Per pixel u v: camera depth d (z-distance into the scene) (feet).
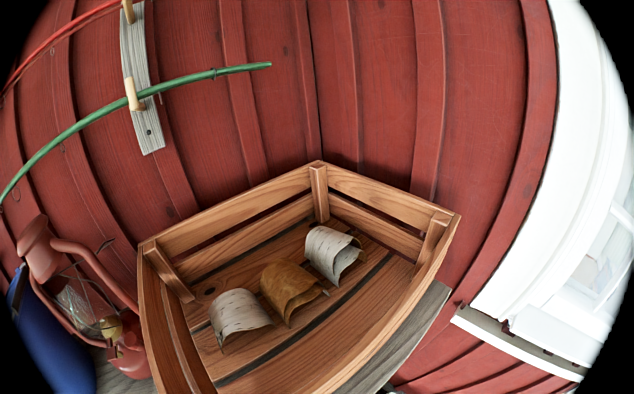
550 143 0.400
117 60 0.546
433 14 0.550
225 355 0.657
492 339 0.706
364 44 0.960
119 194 0.812
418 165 1.004
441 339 1.348
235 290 0.850
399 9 0.687
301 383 0.558
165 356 0.359
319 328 0.781
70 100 0.391
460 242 0.994
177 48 0.758
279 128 1.406
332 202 1.350
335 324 0.790
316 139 1.583
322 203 1.338
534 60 0.307
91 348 0.424
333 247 0.963
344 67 1.085
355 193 1.136
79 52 0.327
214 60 0.932
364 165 1.402
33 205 0.296
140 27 0.456
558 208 0.405
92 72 0.459
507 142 0.606
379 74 0.996
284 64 1.229
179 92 0.881
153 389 0.416
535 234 0.529
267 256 1.200
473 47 0.537
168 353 0.388
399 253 1.375
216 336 0.674
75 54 0.310
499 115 0.592
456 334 1.182
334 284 0.986
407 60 0.828
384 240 1.096
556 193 0.405
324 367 0.616
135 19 0.413
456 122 0.785
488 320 0.871
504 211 0.672
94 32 0.340
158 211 1.018
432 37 0.623
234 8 0.802
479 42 0.500
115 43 0.485
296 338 0.771
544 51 0.242
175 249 0.850
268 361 0.647
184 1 0.625
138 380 0.423
